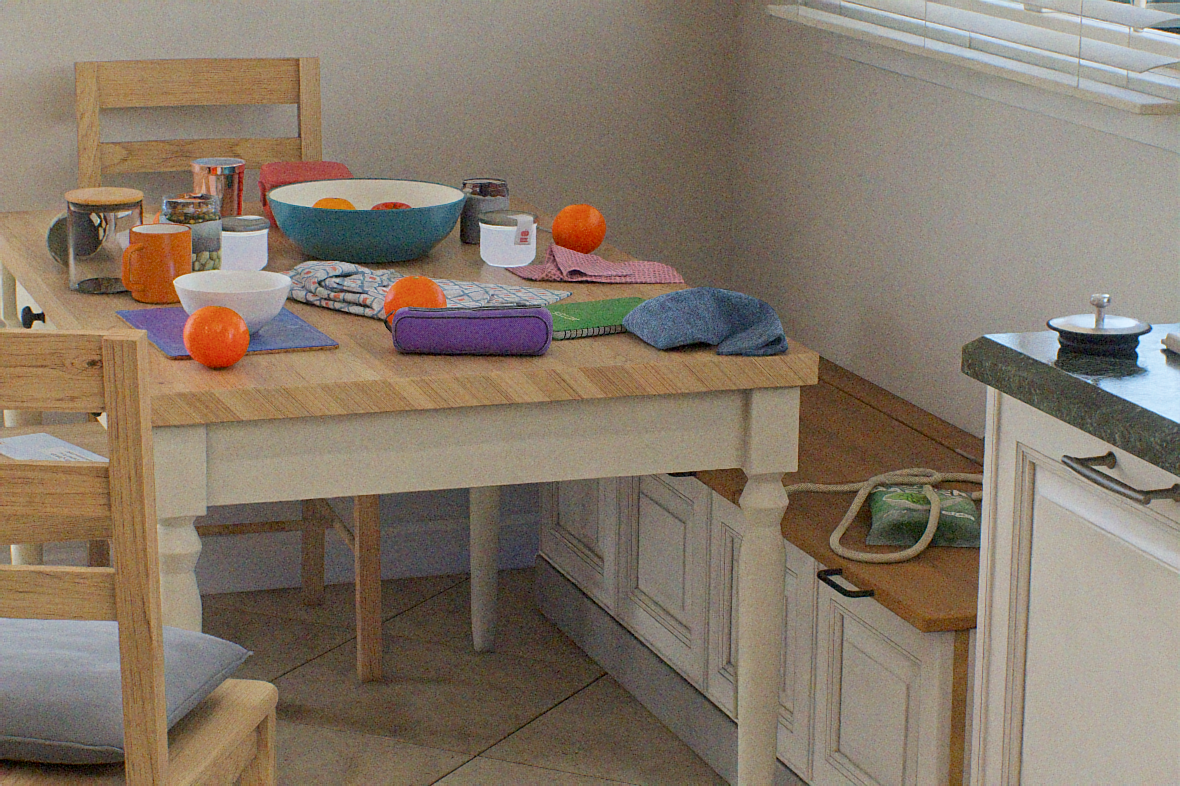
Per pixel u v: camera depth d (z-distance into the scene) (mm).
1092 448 2979
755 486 3833
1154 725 2888
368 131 5297
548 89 5388
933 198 4744
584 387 3689
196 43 5166
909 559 3974
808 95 5188
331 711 4764
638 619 4834
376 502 4849
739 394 3802
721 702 4499
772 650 3875
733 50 5486
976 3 4663
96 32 5107
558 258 4259
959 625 3744
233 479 3611
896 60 4809
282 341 3777
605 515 4944
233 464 3607
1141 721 2911
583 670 4981
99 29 5108
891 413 4783
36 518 4269
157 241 4001
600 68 5411
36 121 5107
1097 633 2985
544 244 4501
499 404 3659
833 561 3981
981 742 3242
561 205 5442
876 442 4595
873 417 4755
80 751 3119
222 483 3608
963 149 4633
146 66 5055
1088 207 4268
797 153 5248
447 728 4693
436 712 4766
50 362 2919
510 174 5399
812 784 4174
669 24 5435
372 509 4850
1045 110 4342
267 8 5193
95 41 5110
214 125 5207
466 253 4420
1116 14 3957
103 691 3158
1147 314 4127
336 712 4759
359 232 4271
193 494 3576
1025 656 3161
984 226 4581
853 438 4618
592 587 5041
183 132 5192
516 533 5535
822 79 5127
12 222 4622
